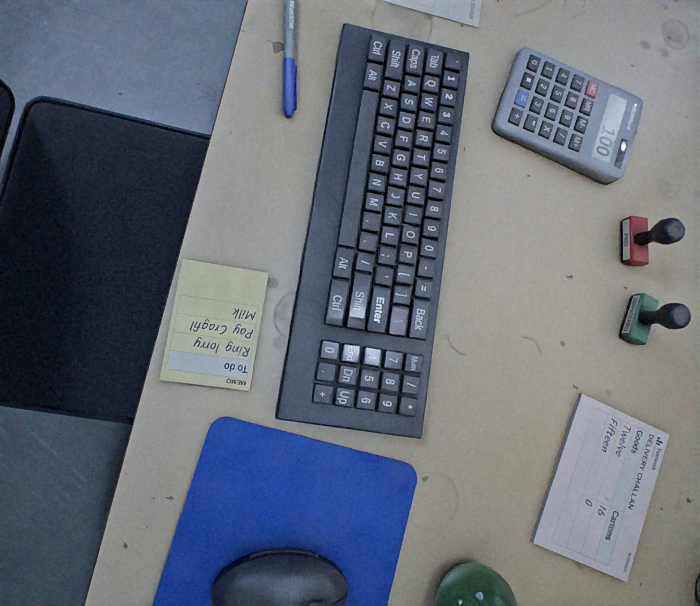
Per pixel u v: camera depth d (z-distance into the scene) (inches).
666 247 18.95
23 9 44.47
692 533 17.60
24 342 24.60
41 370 24.70
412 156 16.54
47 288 25.03
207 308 15.24
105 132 26.80
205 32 47.49
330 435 15.59
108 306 25.76
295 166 16.50
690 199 19.46
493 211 17.71
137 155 26.84
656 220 19.02
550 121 17.97
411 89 16.80
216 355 15.12
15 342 24.56
